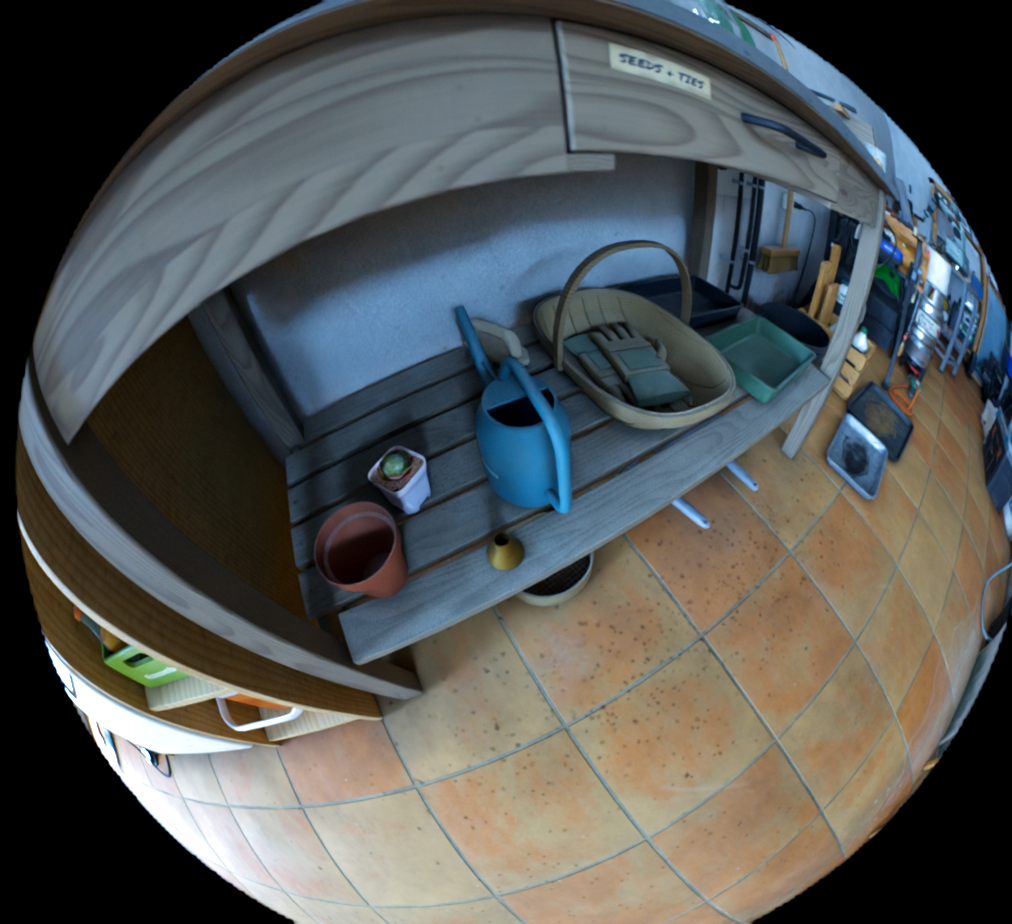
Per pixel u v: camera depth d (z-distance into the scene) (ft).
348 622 1.415
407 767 1.721
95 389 0.252
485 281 2.420
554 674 2.101
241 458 1.804
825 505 2.555
